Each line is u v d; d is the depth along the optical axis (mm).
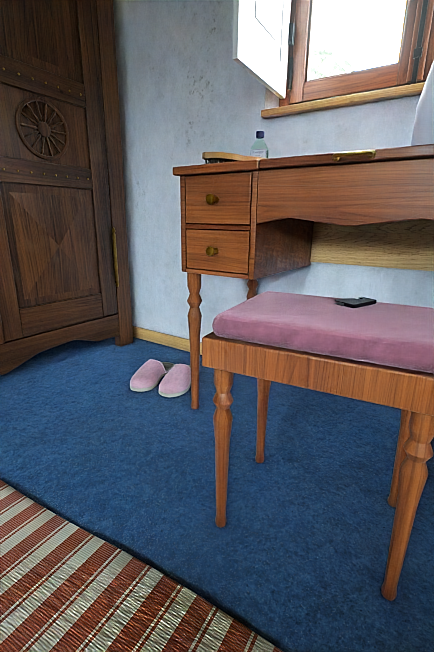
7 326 1289
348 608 585
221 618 562
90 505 788
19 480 860
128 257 1802
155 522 746
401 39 1088
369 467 922
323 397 1285
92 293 1580
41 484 848
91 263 1548
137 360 1598
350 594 607
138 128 1575
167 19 1374
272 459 948
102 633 539
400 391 486
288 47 1259
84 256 1509
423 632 553
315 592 610
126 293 1728
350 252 1179
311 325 547
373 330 524
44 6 1206
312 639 541
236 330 587
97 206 1512
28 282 1332
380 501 810
